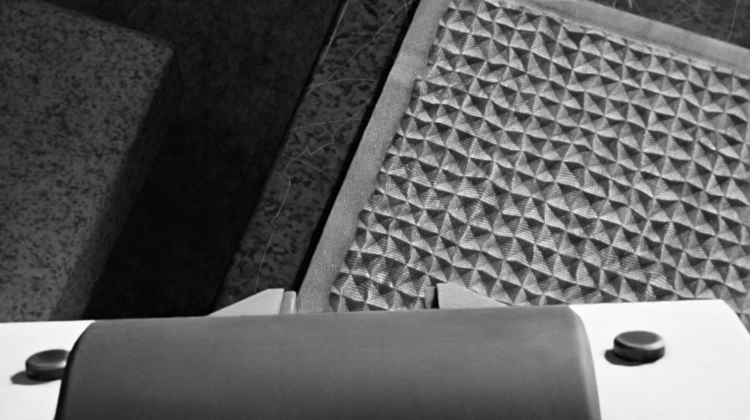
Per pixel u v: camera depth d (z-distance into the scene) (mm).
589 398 124
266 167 1257
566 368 126
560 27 452
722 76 446
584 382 125
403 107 439
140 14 1321
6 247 734
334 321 134
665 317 172
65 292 734
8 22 791
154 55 784
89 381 127
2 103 769
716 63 448
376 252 418
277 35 1314
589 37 451
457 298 217
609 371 157
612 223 424
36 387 160
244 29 1316
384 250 419
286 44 1310
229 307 217
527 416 123
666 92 443
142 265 1216
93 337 133
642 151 434
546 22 453
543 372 126
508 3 456
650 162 432
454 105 440
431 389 125
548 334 130
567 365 126
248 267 419
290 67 1300
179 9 1324
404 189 427
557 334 130
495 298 413
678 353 162
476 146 434
